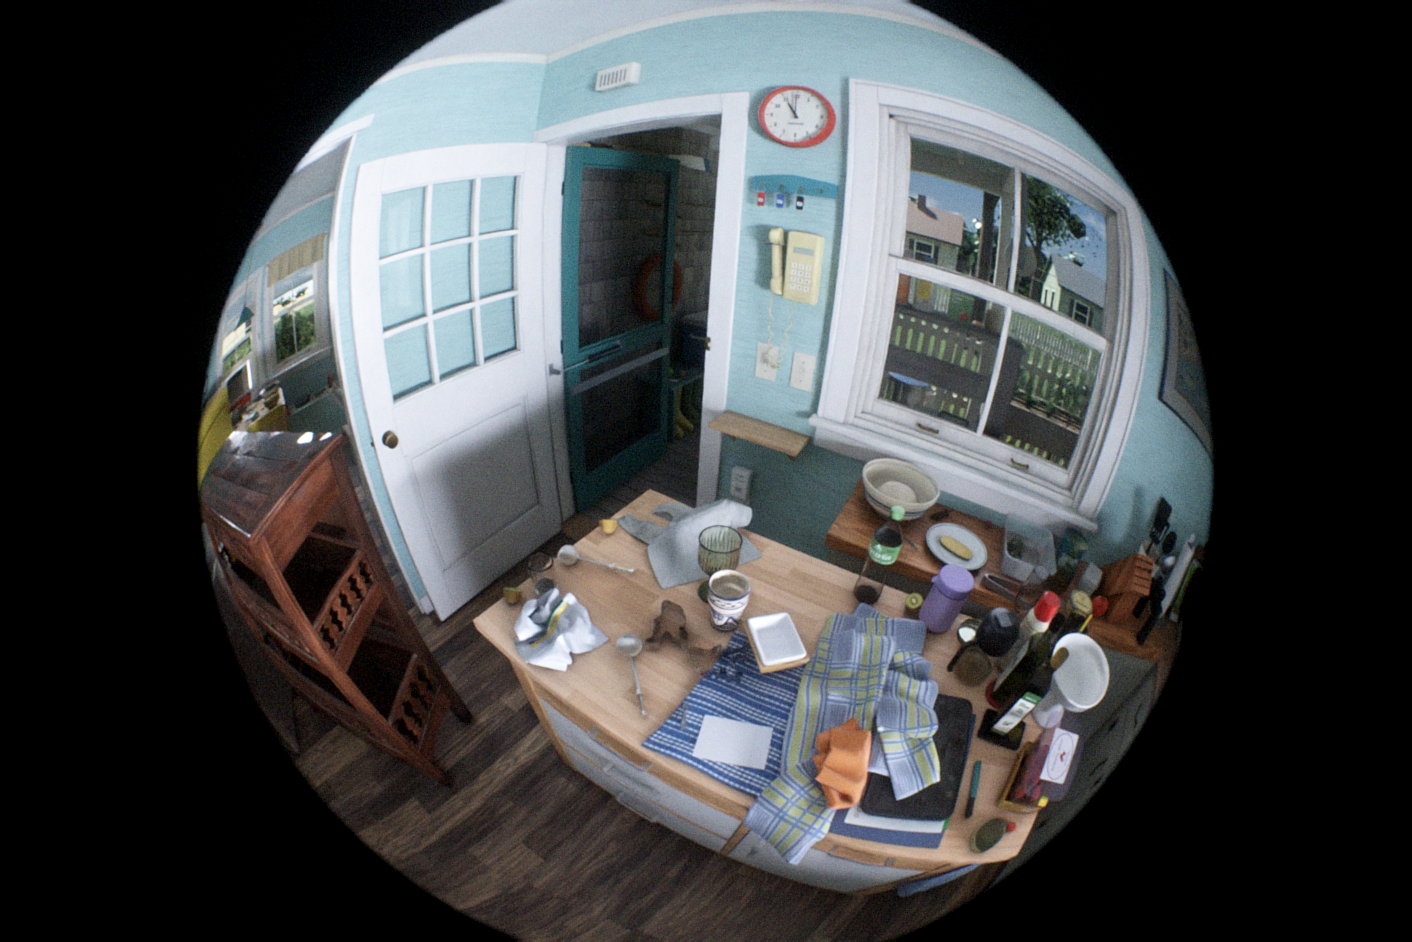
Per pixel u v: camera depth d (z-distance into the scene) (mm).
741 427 1457
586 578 995
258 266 1651
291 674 866
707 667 815
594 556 1059
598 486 2696
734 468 1610
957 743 612
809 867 717
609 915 754
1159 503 760
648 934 686
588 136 1419
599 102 1240
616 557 1063
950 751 599
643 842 1082
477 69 953
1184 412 581
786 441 1396
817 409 1390
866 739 622
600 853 1014
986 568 1022
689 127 2605
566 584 972
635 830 1125
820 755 610
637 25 947
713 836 875
